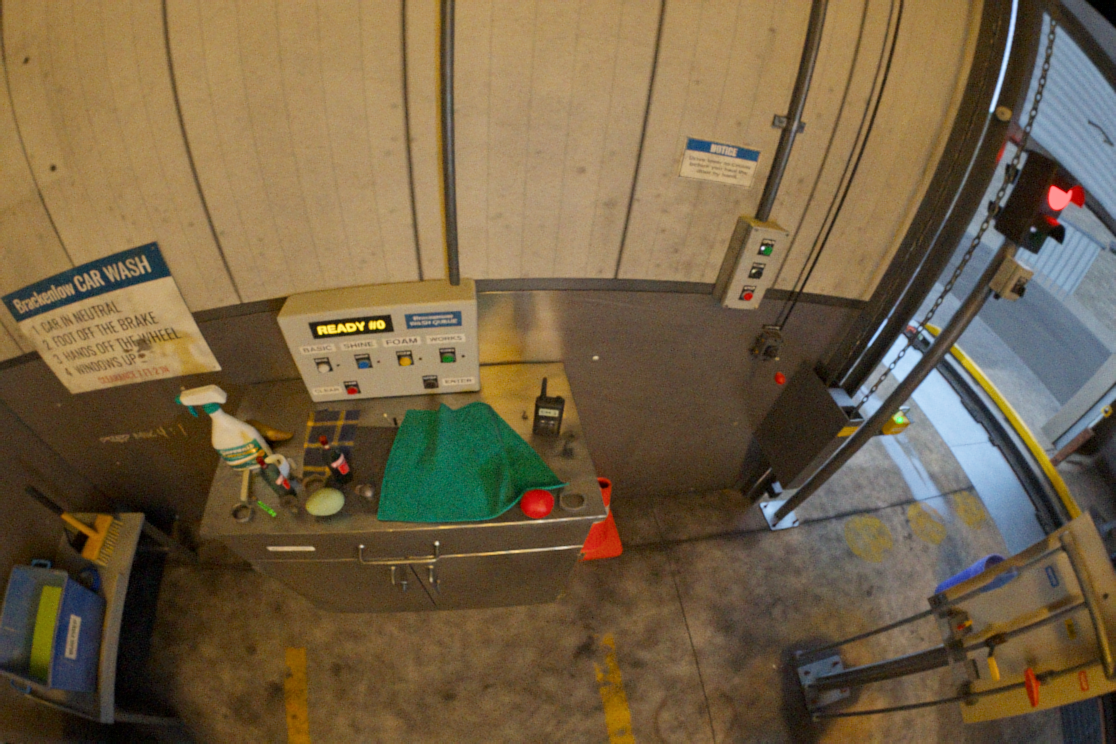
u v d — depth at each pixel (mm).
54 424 1077
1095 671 328
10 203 435
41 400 970
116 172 511
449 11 385
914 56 374
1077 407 2077
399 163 673
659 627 1587
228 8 293
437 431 978
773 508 1945
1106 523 1746
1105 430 2159
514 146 671
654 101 591
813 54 431
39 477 1101
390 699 1361
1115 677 252
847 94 517
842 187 735
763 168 713
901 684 1332
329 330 874
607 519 1695
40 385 918
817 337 1181
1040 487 1974
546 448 999
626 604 1651
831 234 857
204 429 1246
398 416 1044
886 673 983
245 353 1018
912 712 1229
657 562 1774
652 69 528
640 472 1773
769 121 610
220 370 1051
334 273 870
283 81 470
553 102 592
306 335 877
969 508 1957
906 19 289
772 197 749
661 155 698
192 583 1572
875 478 2091
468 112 598
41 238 553
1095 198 461
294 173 646
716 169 720
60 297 700
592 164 715
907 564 1737
